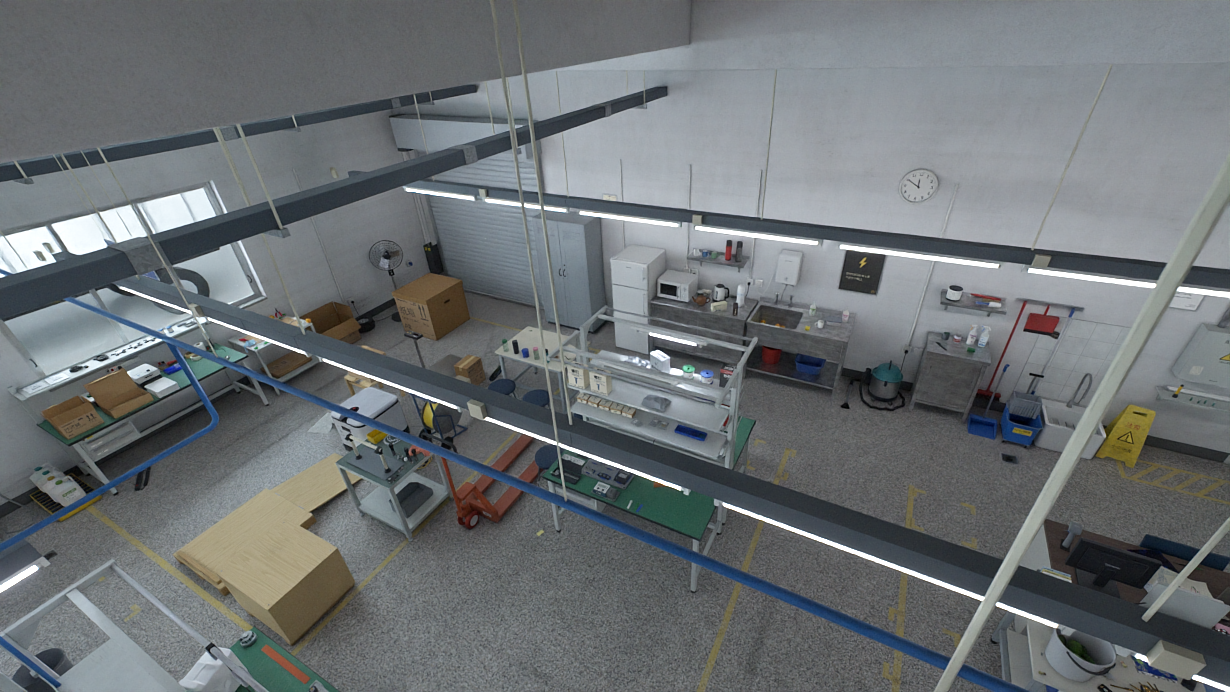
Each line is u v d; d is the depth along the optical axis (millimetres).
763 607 4322
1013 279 5481
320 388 7285
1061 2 2787
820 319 6492
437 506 5392
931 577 1894
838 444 5879
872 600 4333
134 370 6099
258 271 7241
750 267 6824
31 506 5683
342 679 4007
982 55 3034
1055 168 4882
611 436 2415
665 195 6893
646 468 2319
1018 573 1755
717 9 3554
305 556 4311
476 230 8827
